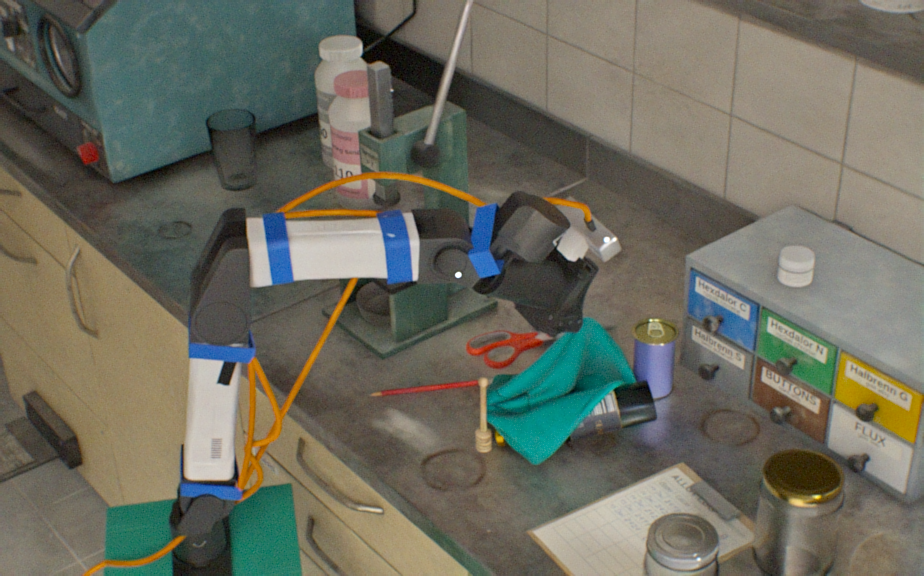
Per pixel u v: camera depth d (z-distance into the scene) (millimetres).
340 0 2512
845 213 1964
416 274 1543
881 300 1738
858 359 1665
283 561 1746
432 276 1547
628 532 1656
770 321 1754
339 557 2013
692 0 2045
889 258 1817
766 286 1772
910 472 1664
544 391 1801
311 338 2013
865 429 1692
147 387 2414
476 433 1782
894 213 1895
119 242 2251
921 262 1889
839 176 1947
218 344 1537
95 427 2758
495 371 1933
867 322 1700
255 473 2156
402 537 1820
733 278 1790
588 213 1590
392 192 1927
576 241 1625
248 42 2431
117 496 2815
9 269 2829
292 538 1779
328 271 1534
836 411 1720
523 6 2359
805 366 1734
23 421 2994
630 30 2173
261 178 2414
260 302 2094
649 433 1812
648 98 2198
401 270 1536
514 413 1827
